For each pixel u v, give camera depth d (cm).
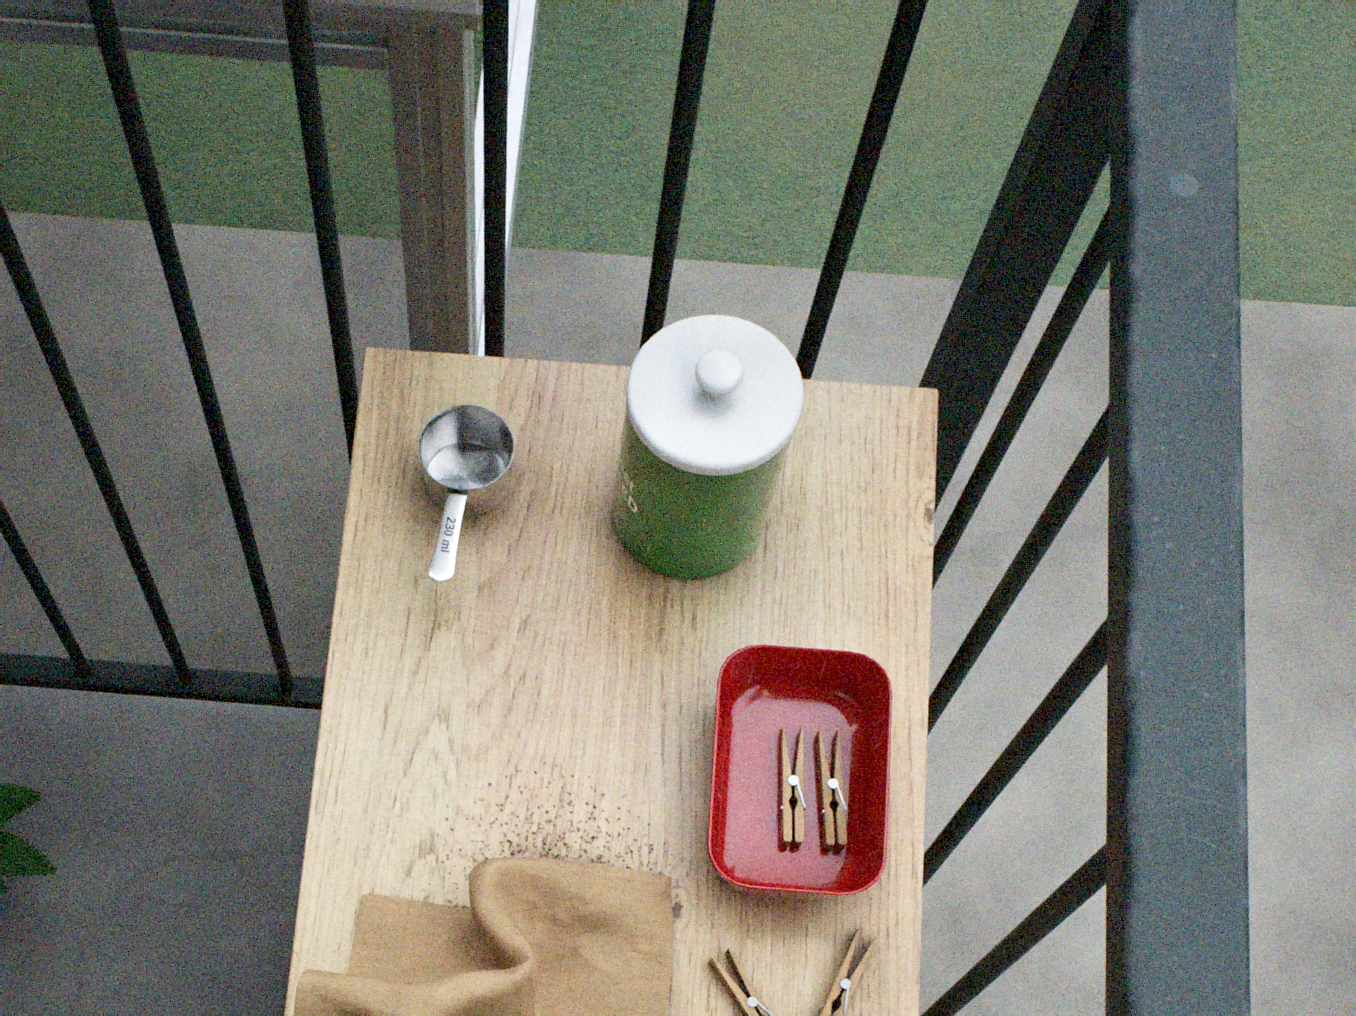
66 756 187.4
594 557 104.7
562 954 98.1
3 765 187.2
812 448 106.3
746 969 98.5
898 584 104.1
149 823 185.4
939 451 122.6
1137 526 71.9
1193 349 73.8
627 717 102.2
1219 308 74.3
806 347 114.7
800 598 103.9
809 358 115.6
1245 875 68.3
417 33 108.3
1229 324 74.1
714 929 99.1
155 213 107.2
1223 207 75.4
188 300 116.1
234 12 107.4
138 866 184.3
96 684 178.7
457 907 99.4
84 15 109.9
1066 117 91.3
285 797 186.0
